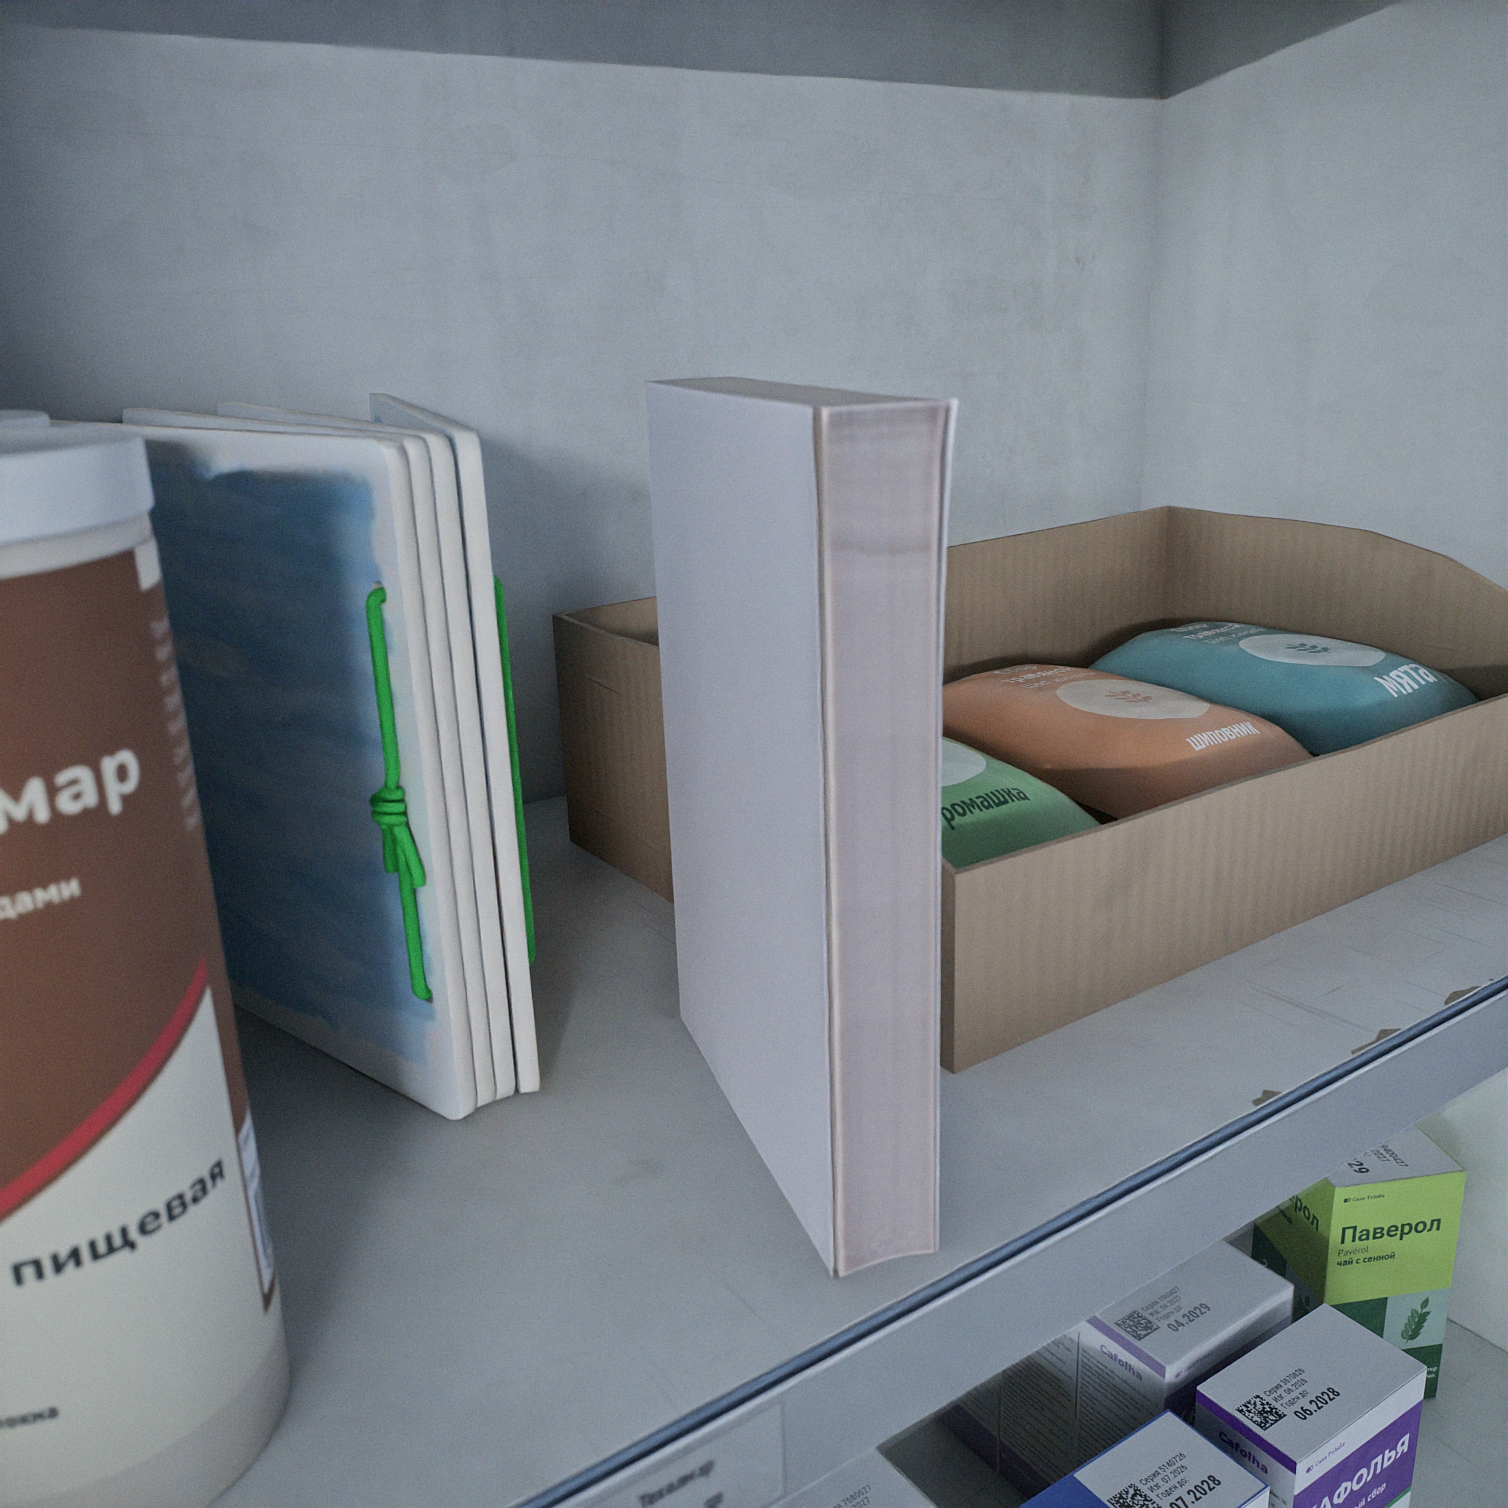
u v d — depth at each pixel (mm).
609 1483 260
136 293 485
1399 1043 400
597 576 614
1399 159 641
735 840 340
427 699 340
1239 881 447
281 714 380
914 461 264
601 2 556
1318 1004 420
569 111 558
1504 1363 710
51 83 457
